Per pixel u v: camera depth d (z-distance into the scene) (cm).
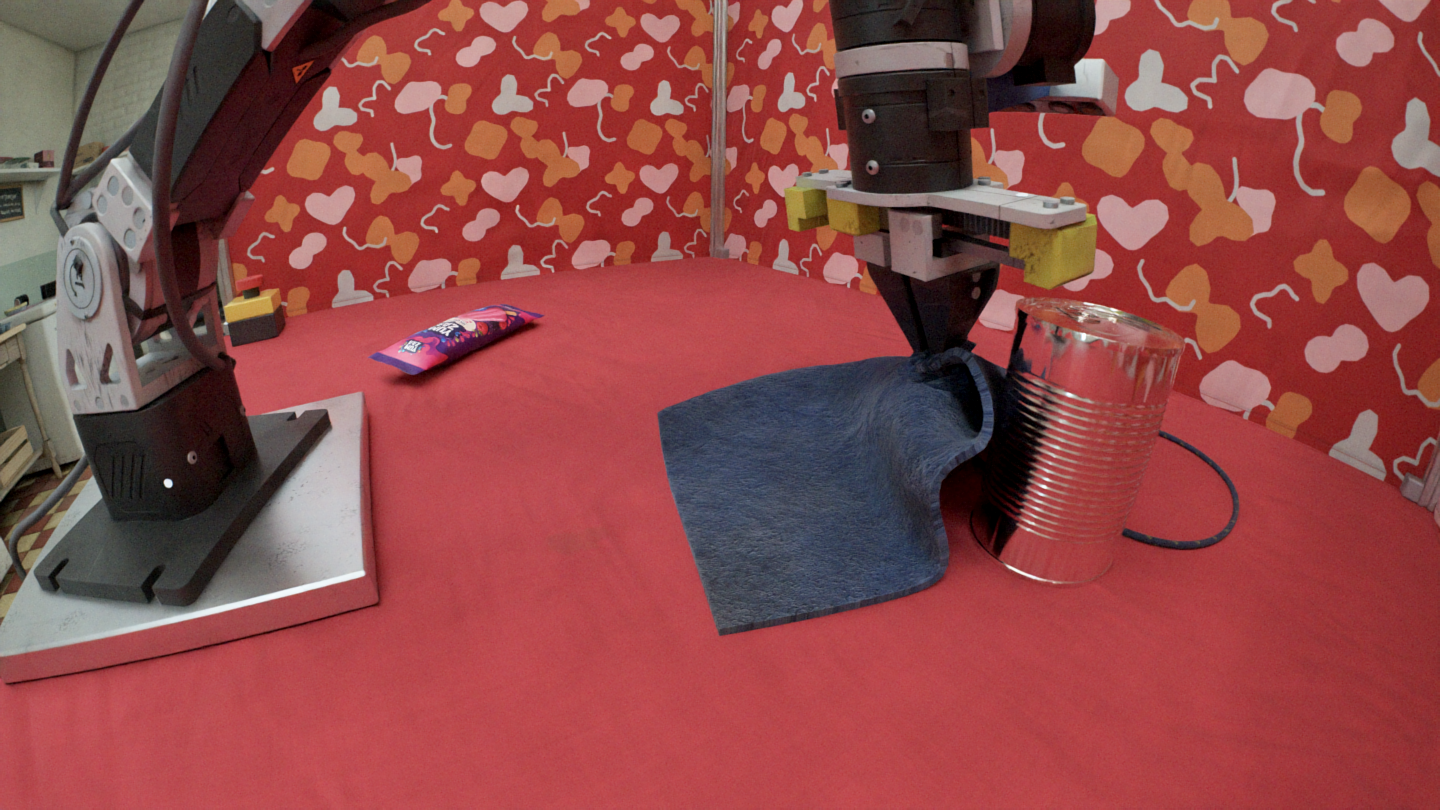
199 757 10.3
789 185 84.4
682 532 24.9
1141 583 20.1
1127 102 40.0
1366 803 6.4
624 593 20.9
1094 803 11.3
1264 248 32.7
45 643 9.3
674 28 83.7
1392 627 12.6
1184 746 12.1
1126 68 38.8
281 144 56.9
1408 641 11.3
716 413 33.8
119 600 13.1
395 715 14.3
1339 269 26.7
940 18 16.8
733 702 16.2
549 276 85.1
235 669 14.1
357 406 32.5
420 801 11.7
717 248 102.5
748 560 22.4
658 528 25.1
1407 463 22.5
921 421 22.6
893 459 23.9
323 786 11.2
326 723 13.3
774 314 62.6
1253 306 34.8
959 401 25.0
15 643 8.3
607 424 35.2
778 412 34.3
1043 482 19.8
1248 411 36.7
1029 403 19.9
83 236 11.9
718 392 35.2
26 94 107.2
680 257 101.0
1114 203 44.5
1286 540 21.0
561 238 87.1
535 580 21.3
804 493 27.3
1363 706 10.0
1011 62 18.6
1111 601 19.3
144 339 16.3
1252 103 29.6
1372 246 23.4
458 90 69.1
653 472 29.8
